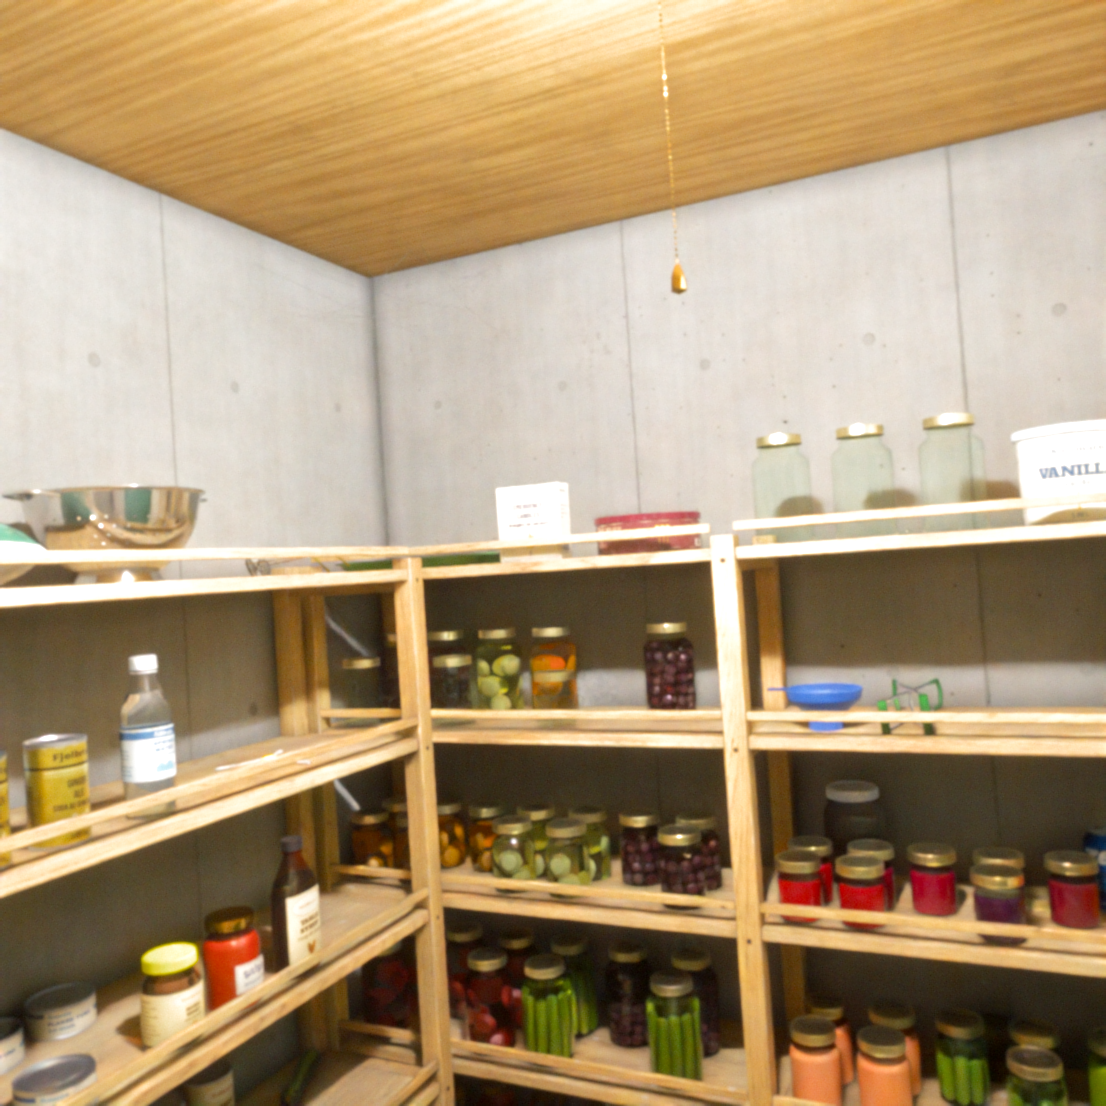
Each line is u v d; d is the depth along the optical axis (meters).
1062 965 1.334
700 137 1.585
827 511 1.774
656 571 1.917
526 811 1.831
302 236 1.917
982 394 1.661
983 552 1.662
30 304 1.429
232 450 1.782
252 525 1.816
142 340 1.612
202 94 1.345
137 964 1.519
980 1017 1.535
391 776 2.158
